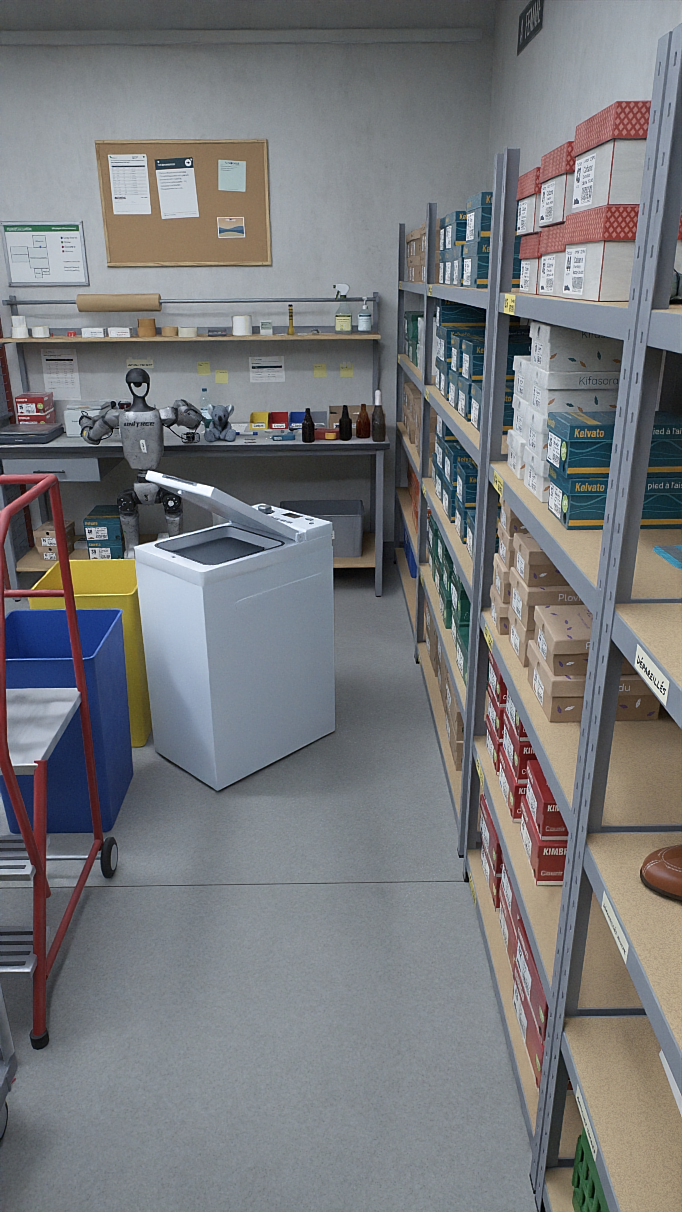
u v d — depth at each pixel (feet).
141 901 8.261
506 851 6.406
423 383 11.661
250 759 10.193
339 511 16.875
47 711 7.591
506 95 13.608
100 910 8.149
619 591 3.956
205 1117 6.140
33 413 15.798
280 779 10.233
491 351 6.921
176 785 10.131
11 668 8.440
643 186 3.434
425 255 11.228
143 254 15.730
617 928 3.880
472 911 8.095
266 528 9.747
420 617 13.054
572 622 5.614
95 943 7.747
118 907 8.186
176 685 9.932
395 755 10.720
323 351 16.462
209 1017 6.966
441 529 9.990
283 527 9.649
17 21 14.369
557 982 4.935
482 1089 6.332
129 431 13.566
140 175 15.234
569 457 4.939
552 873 5.966
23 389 16.487
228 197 15.389
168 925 7.954
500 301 6.376
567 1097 5.906
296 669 10.364
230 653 9.505
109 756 9.142
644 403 3.631
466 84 14.802
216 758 9.777
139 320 15.484
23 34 14.330
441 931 7.852
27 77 14.677
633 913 3.901
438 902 8.214
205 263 15.781
